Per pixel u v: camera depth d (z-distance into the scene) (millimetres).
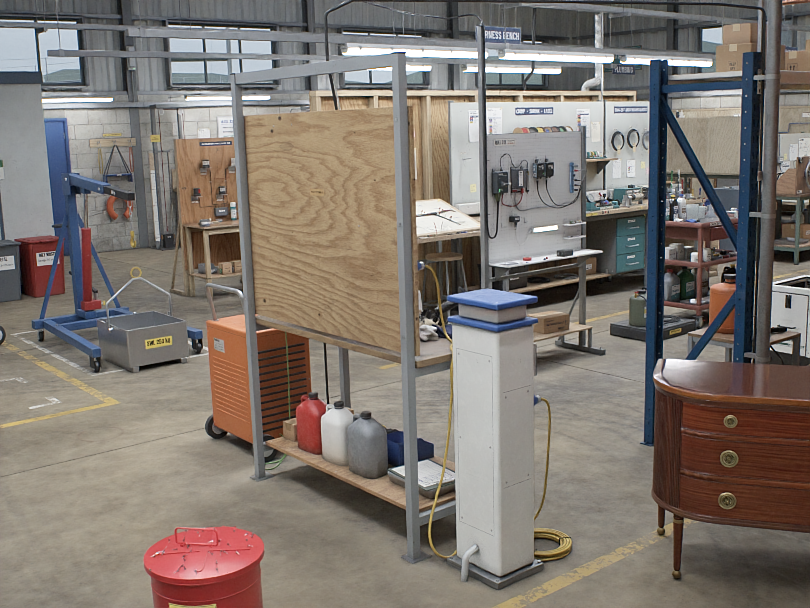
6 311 9829
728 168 15079
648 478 4717
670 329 7698
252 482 4830
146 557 2988
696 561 3808
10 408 6269
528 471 3680
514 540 3681
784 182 11283
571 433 5442
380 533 4178
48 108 13708
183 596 2867
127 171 14623
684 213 8340
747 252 4573
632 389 6291
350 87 17343
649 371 5140
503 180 6539
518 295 3601
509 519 3646
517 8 19745
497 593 3606
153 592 2957
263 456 4865
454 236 8056
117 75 14587
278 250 4466
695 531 4088
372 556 3954
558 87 20833
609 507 4379
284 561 3930
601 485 4648
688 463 3532
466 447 3702
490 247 6622
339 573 3810
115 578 3811
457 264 9045
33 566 3931
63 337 7735
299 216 4280
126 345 7094
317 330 4393
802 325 5981
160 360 7258
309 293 4306
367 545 4060
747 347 4684
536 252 6926
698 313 7989
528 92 9662
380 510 4430
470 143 8963
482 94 6369
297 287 4380
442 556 3882
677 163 15818
